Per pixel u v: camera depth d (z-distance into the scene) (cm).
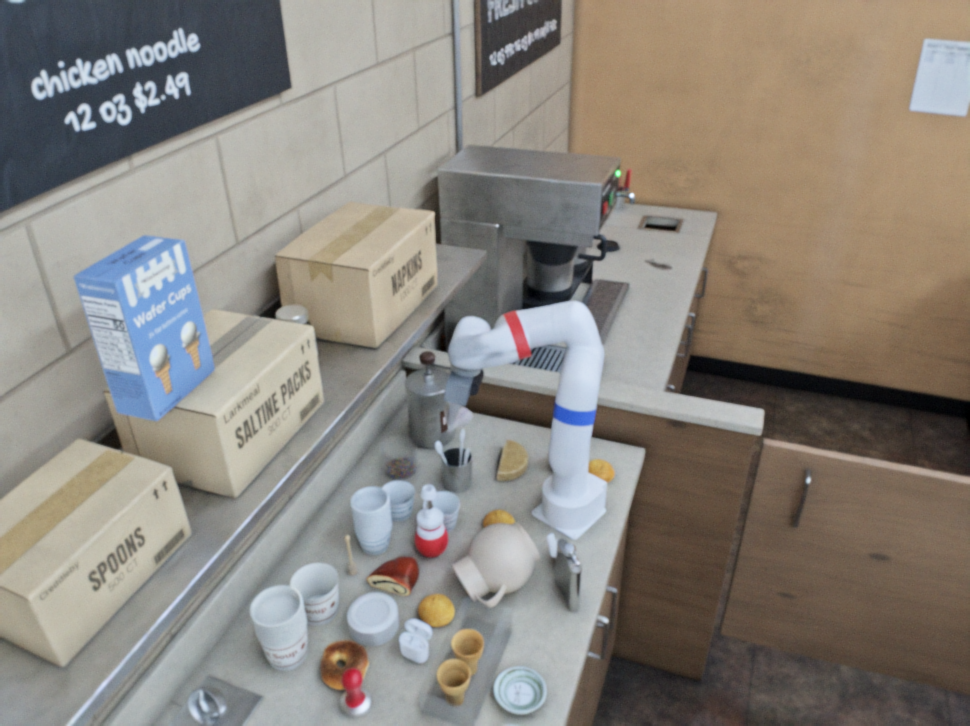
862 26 292.9
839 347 362.4
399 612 158.4
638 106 340.6
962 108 293.2
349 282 138.0
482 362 154.7
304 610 145.6
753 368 383.7
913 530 189.9
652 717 233.2
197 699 138.5
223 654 150.6
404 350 146.0
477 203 205.2
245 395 107.0
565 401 149.0
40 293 102.4
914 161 310.3
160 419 105.8
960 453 334.5
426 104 206.7
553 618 156.1
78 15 97.5
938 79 291.4
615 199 211.5
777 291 359.9
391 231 149.6
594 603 159.1
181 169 123.9
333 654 147.7
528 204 199.9
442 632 153.9
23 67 91.4
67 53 97.2
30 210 98.6
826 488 193.2
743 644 254.7
